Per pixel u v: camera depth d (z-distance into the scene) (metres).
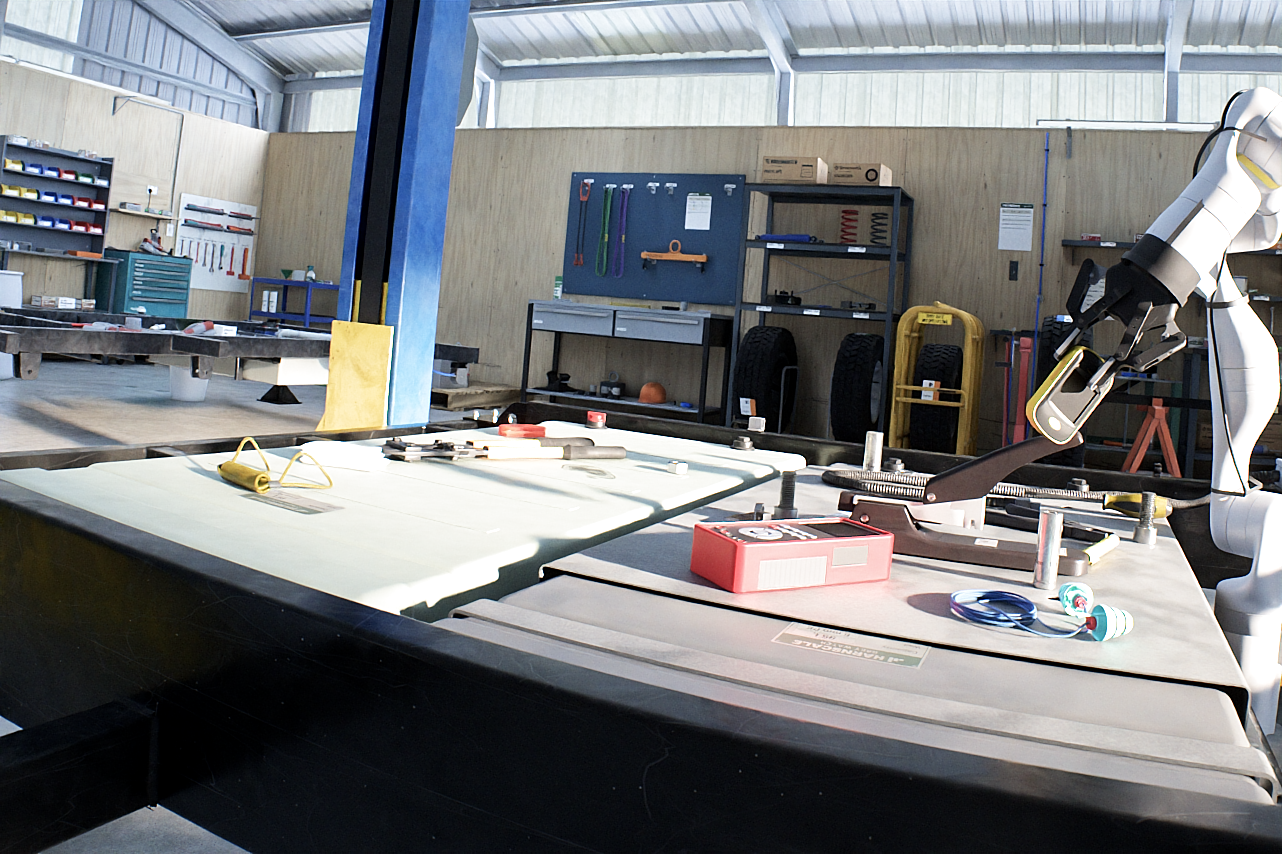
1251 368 1.178
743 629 0.767
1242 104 0.923
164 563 0.681
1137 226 6.539
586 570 0.882
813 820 0.476
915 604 0.852
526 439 1.788
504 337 8.452
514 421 2.620
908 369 6.408
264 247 9.718
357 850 0.587
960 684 0.665
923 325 6.927
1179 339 0.910
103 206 7.831
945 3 6.929
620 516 1.184
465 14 3.259
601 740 0.526
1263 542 1.163
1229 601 1.191
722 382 7.568
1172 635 0.779
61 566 0.730
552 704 0.540
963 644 0.739
